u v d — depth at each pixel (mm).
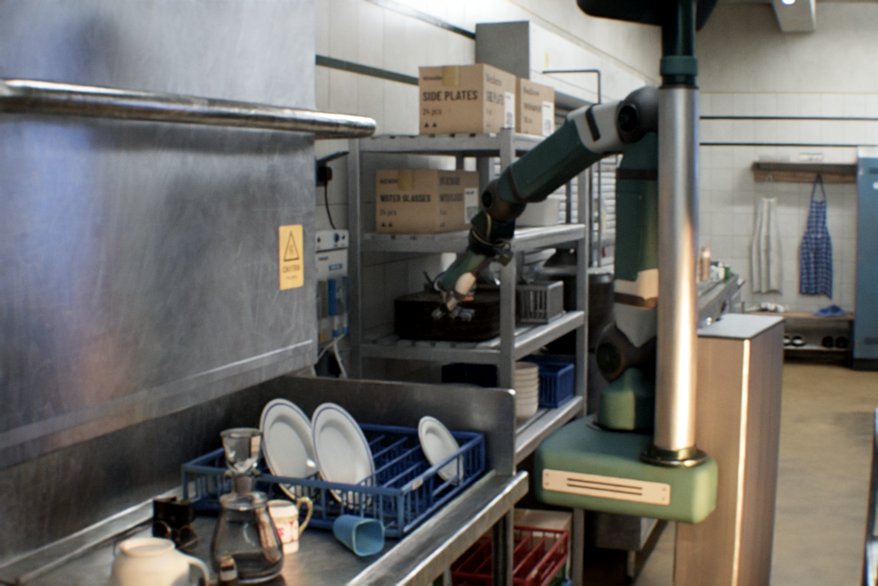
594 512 4124
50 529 1953
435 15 3911
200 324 1175
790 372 8764
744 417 1394
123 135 1029
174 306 1126
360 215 3165
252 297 1281
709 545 1430
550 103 3749
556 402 3715
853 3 8972
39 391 925
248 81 1250
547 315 3531
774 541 4576
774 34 9247
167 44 1090
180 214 1130
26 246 903
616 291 1545
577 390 3939
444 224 3258
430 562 1912
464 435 2499
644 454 1385
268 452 2161
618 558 4435
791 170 9291
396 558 1934
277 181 1327
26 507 1888
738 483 1403
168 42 1091
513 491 2393
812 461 5909
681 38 1310
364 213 3395
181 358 1141
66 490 1999
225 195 1214
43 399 930
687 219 1331
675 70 1314
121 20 1013
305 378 2657
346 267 3042
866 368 8750
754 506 1479
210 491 2280
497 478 2473
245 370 1266
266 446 2163
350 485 2065
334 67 3153
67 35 938
